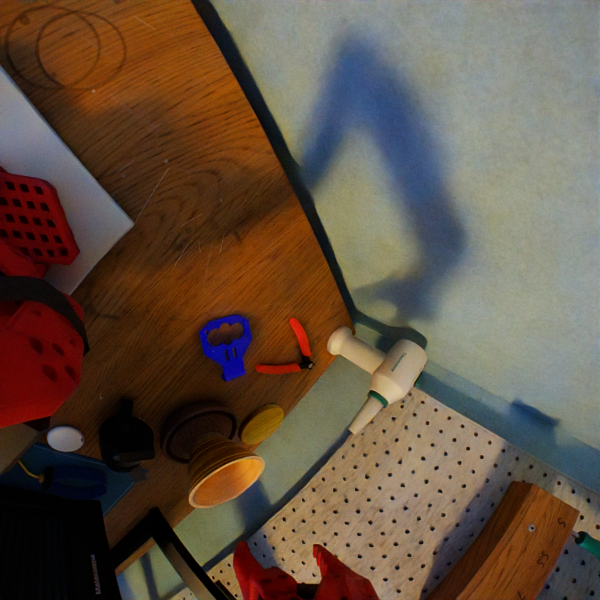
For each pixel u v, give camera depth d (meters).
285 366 0.336
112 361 0.174
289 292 0.294
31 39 0.050
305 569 0.221
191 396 0.249
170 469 0.264
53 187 0.093
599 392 0.123
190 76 0.129
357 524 0.247
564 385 0.162
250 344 0.283
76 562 0.103
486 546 0.138
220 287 0.228
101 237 0.129
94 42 0.075
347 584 0.069
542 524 0.113
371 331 0.479
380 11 0.074
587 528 0.101
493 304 0.190
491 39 0.055
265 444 0.413
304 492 0.308
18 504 0.103
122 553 0.223
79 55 0.074
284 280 0.281
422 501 0.234
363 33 0.092
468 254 0.177
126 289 0.166
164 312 0.196
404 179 0.171
